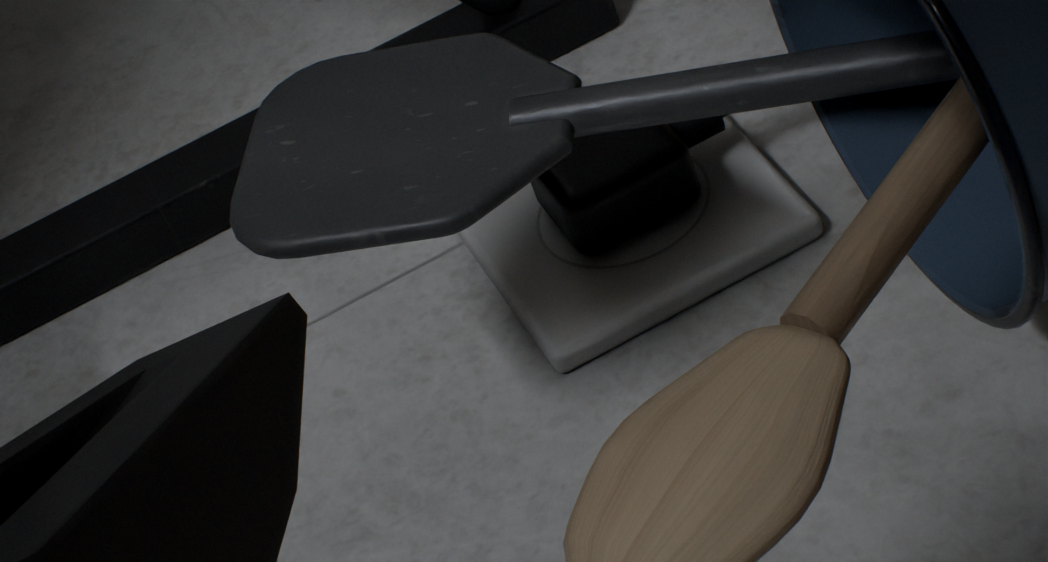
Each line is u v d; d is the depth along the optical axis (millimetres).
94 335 764
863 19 599
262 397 110
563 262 712
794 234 696
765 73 586
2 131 857
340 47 836
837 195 713
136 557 89
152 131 832
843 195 712
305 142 622
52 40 890
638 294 693
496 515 661
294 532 678
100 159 829
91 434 116
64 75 871
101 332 764
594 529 453
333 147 617
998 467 624
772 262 700
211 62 851
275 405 111
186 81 847
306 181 610
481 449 681
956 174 498
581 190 695
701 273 693
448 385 703
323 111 629
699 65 774
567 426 677
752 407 461
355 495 682
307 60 836
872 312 675
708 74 591
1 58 891
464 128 607
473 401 695
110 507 90
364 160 609
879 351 664
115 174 821
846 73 581
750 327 685
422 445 688
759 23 780
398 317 729
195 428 101
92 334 764
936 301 672
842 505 630
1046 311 657
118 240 768
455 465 679
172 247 777
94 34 885
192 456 99
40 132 850
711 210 710
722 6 792
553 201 701
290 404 112
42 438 114
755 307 690
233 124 787
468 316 721
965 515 616
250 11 867
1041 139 500
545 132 597
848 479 635
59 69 875
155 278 775
